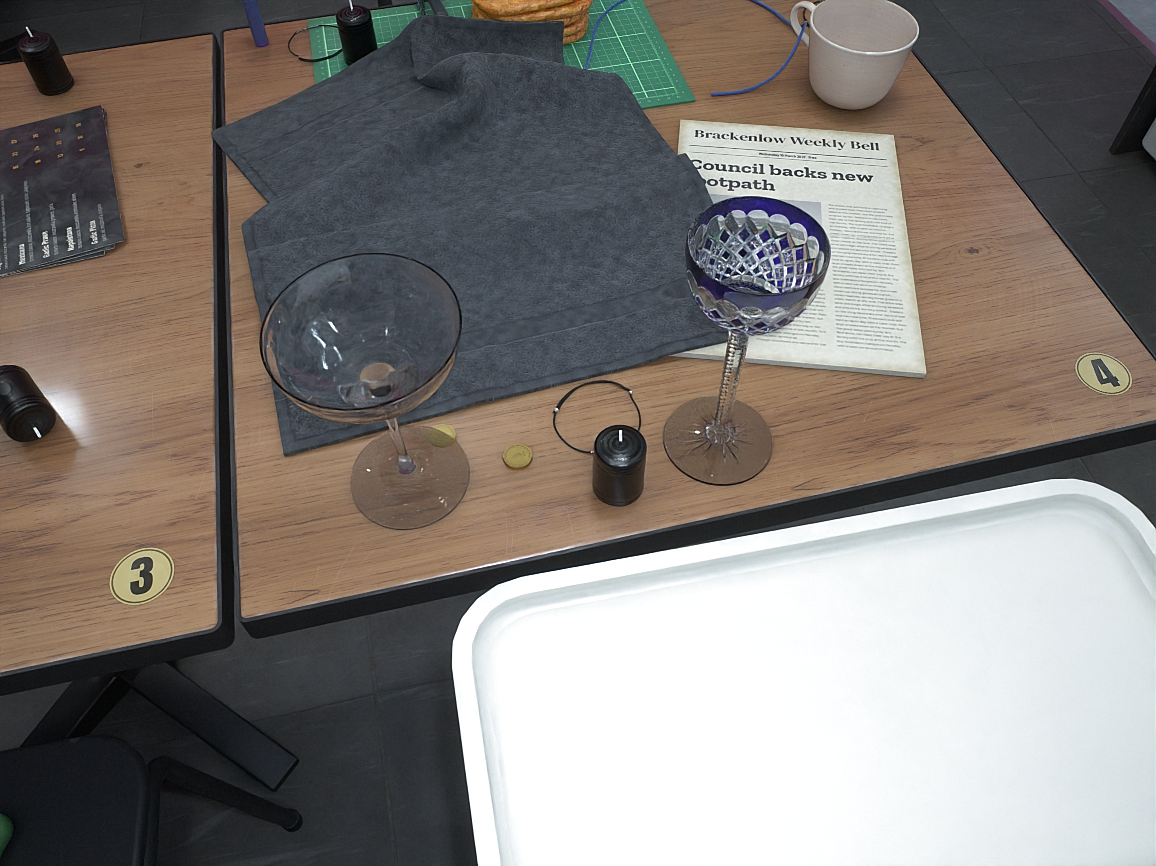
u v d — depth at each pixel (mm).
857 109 885
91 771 811
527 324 726
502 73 884
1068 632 573
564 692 553
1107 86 2156
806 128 875
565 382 694
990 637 571
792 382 696
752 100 901
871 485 642
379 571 606
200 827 1211
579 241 773
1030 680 555
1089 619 578
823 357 702
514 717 544
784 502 635
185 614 589
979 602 585
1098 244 1844
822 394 689
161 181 836
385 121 874
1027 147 2023
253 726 1254
